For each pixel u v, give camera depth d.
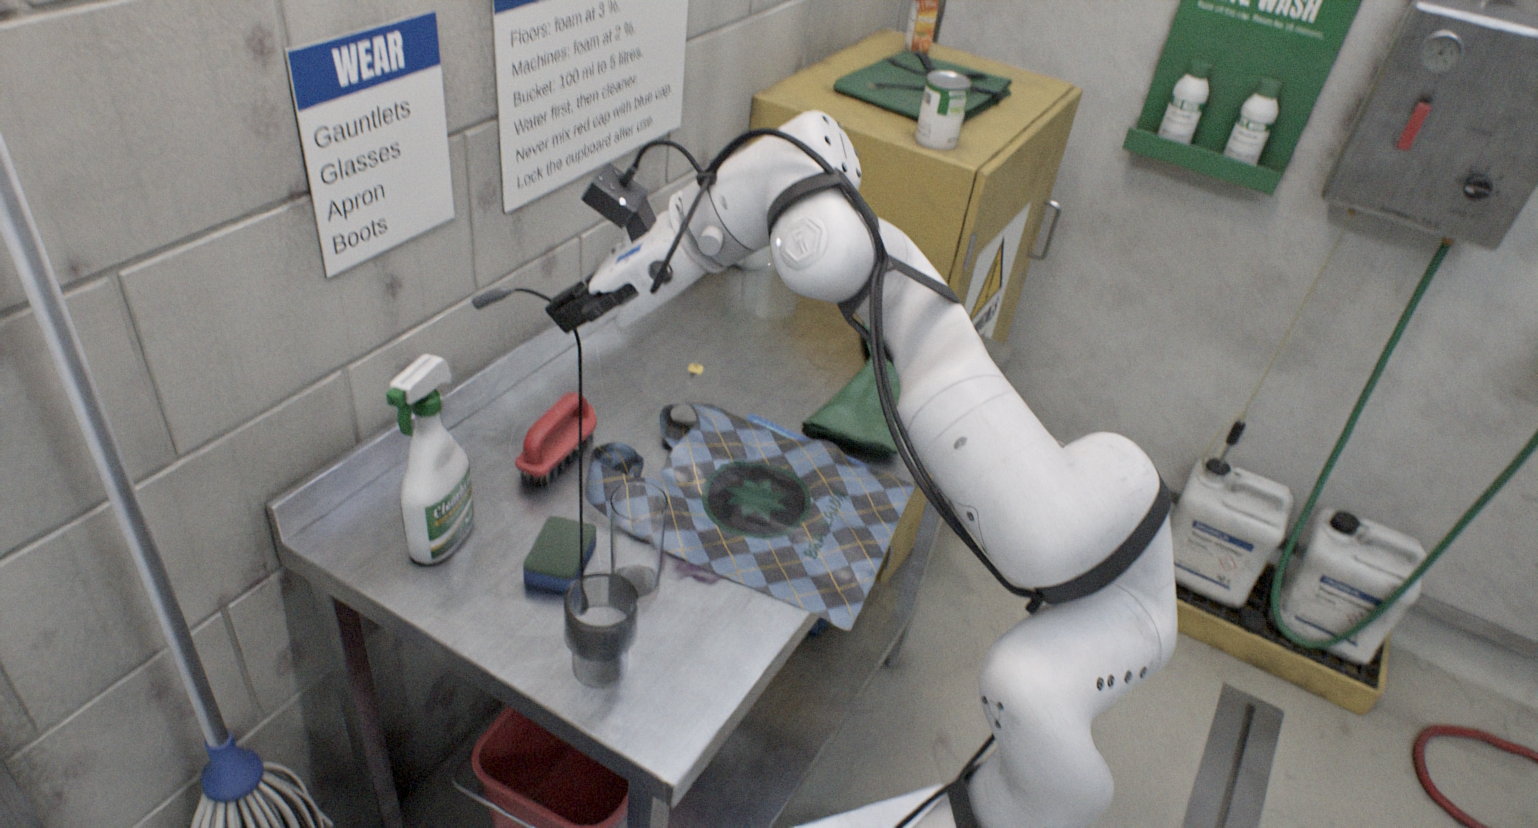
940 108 1.722
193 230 1.008
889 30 2.253
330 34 1.053
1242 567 2.400
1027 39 2.309
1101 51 2.241
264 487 1.224
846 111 1.856
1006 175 1.834
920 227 1.827
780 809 1.806
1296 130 2.114
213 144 0.990
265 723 1.398
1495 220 1.881
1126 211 2.389
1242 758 2.246
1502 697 2.471
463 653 1.167
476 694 1.876
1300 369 2.367
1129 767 2.194
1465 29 1.763
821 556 1.345
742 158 0.806
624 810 1.493
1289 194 2.193
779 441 1.518
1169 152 2.167
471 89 1.256
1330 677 2.362
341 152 1.121
